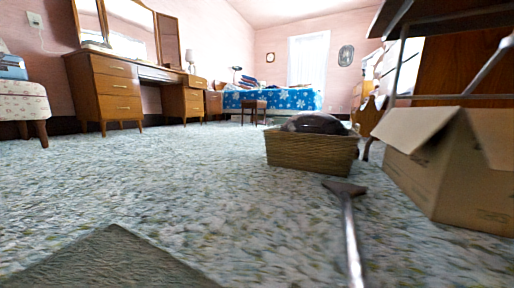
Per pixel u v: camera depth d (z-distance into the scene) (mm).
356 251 284
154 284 258
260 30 4546
